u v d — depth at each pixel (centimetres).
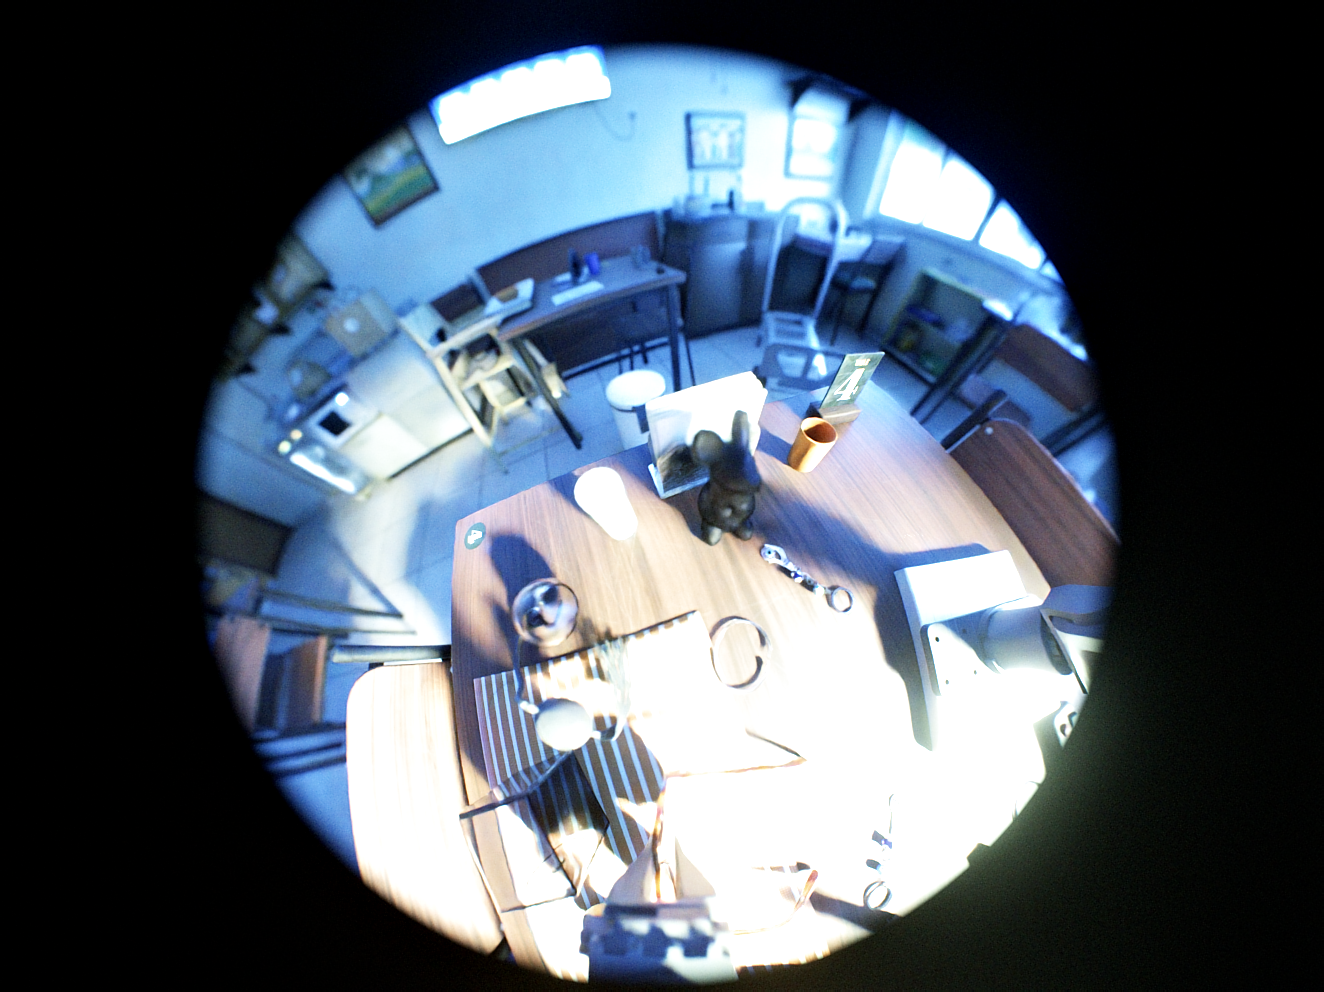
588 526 28.7
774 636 20.4
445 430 151.2
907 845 9.2
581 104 55.9
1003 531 19.4
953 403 119.7
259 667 32.1
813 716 16.6
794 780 14.4
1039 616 9.3
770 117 72.2
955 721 12.1
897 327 133.4
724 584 23.4
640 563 25.7
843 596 20.8
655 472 30.4
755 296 156.7
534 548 28.4
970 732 11.2
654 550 26.2
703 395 20.6
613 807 15.1
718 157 92.8
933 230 82.3
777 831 12.5
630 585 24.7
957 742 11.2
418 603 107.7
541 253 118.6
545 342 133.9
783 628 20.6
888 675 16.7
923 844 8.8
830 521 24.6
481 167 69.0
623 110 64.4
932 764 12.0
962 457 27.0
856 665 17.8
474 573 28.0
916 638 17.0
